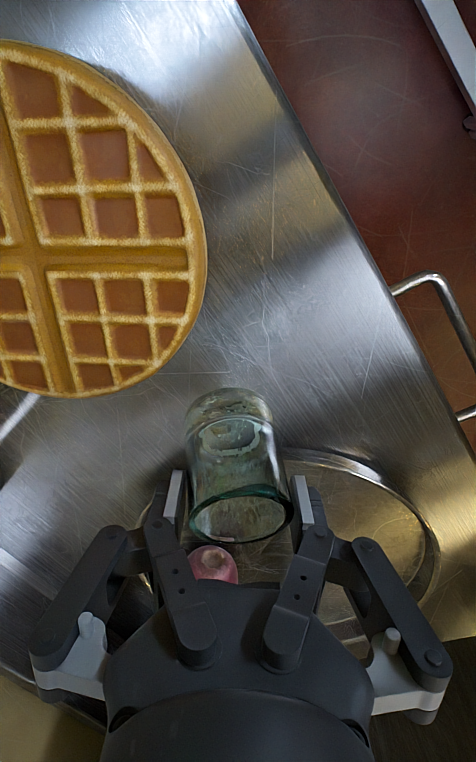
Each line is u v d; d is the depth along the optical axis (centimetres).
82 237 22.0
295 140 22.2
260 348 28.9
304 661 14.3
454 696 84.5
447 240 105.0
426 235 104.9
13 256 23.3
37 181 20.8
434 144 94.6
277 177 23.2
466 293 111.4
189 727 10.3
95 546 18.2
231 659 14.3
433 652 14.5
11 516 41.4
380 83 89.8
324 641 15.0
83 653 15.0
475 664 102.5
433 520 35.8
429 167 97.1
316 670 14.1
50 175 20.6
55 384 27.2
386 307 26.5
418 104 91.1
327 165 99.1
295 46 88.0
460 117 91.6
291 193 23.6
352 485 34.5
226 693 10.9
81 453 35.8
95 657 14.9
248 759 9.6
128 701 13.1
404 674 14.7
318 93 91.9
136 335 24.8
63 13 20.4
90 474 37.1
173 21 20.1
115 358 25.7
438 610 42.3
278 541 39.1
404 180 99.0
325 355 28.7
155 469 35.9
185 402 31.9
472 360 37.1
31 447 36.1
